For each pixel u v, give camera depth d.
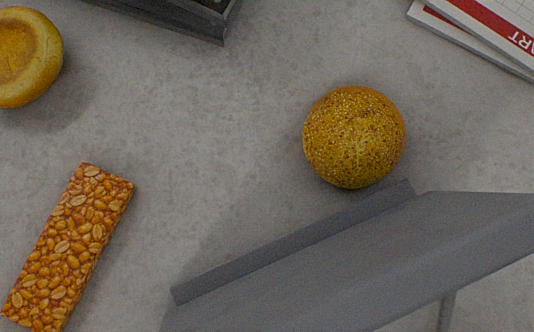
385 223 0.356
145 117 0.445
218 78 0.453
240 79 0.453
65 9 0.468
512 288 0.413
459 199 0.330
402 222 0.337
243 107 0.447
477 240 0.255
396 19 0.465
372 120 0.407
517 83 0.451
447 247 0.255
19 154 0.438
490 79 0.452
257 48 0.459
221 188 0.432
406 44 0.460
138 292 0.413
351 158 0.402
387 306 0.250
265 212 0.427
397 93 0.450
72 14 0.467
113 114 0.446
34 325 0.394
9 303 0.397
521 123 0.443
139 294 0.413
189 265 0.418
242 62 0.456
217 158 0.437
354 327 0.249
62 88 0.451
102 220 0.411
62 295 0.399
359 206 0.408
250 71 0.454
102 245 0.410
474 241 0.255
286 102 0.448
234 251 0.420
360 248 0.318
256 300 0.304
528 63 0.443
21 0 0.470
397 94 0.449
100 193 0.416
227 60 0.457
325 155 0.408
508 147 0.439
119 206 0.414
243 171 0.435
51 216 0.412
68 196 0.416
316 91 0.450
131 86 0.451
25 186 0.432
